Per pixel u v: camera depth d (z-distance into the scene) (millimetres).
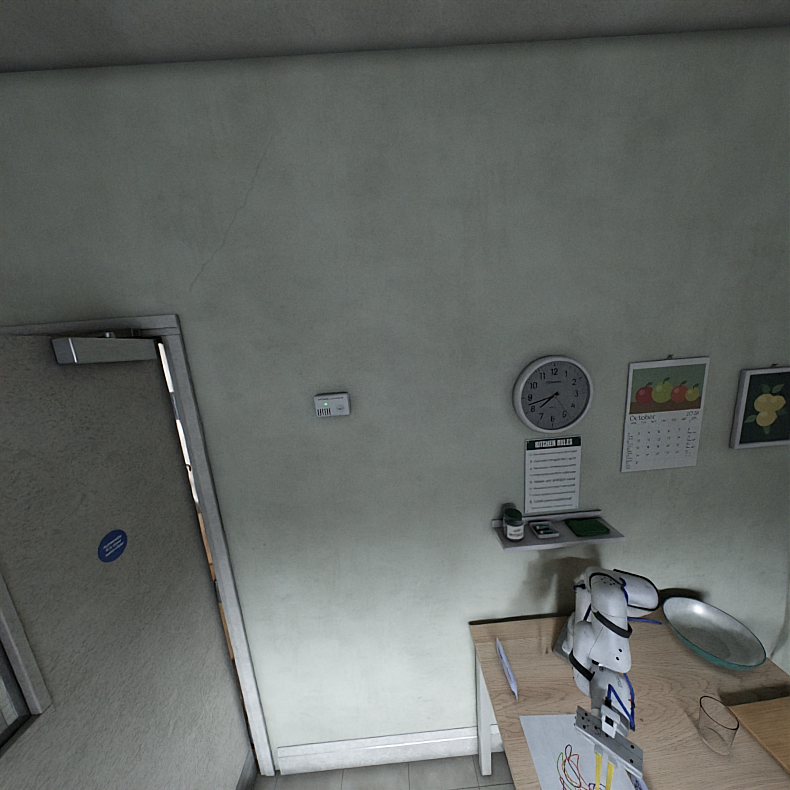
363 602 1151
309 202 874
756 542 1162
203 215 870
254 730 1241
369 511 1076
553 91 841
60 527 621
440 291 936
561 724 845
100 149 829
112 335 740
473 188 882
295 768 1282
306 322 940
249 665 1168
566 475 1070
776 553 1176
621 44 825
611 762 629
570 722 848
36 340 606
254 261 900
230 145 838
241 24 718
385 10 712
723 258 947
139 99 810
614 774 742
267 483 1041
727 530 1147
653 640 1050
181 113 820
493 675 981
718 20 799
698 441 1062
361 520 1082
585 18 767
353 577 1128
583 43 821
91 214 860
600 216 910
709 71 845
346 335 952
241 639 1143
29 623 558
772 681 906
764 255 950
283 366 964
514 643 1077
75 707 622
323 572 1119
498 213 898
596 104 851
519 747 805
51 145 823
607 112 856
